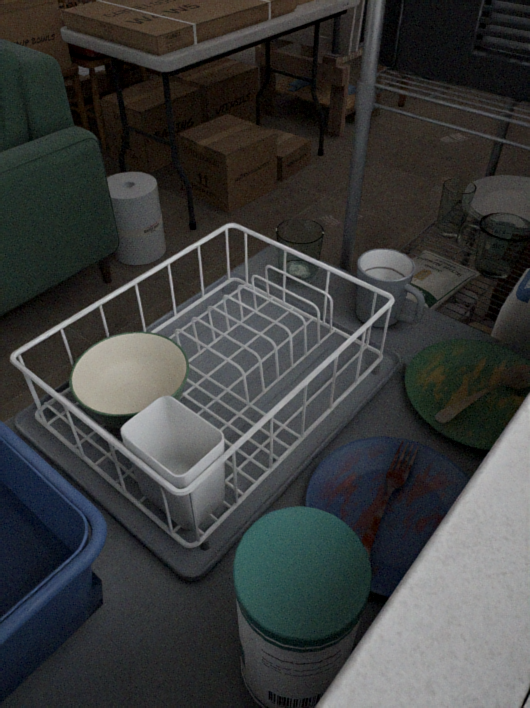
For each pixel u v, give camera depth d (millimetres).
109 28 2018
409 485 700
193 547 626
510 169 2923
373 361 837
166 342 767
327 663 435
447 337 905
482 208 1422
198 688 546
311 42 3039
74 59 2824
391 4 837
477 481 328
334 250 2398
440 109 3505
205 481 591
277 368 786
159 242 2319
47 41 2578
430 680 253
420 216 2593
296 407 796
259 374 840
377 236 2474
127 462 730
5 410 1769
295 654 411
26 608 453
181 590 615
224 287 973
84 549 490
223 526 665
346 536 443
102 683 550
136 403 754
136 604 604
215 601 606
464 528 307
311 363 856
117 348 776
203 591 614
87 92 3483
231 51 2176
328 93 3319
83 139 1819
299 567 425
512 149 3093
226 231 908
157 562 638
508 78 787
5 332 2033
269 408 795
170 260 835
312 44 3041
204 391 784
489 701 247
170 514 630
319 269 1040
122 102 2375
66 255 1951
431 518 667
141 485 642
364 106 901
